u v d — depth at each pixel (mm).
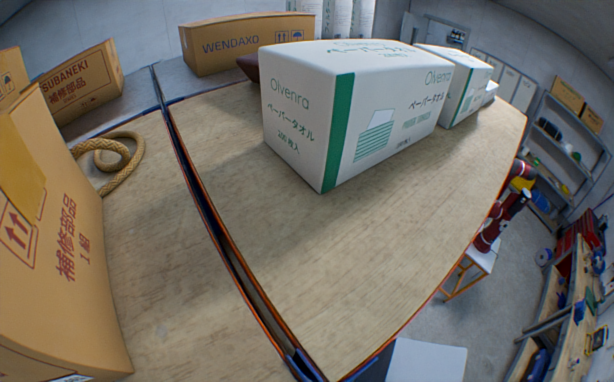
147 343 118
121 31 1484
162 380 101
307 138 190
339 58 157
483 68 269
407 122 227
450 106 289
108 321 111
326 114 155
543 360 726
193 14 1821
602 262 634
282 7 2285
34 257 65
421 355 983
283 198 212
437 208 203
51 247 85
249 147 265
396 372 936
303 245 178
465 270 1819
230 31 419
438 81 214
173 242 177
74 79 324
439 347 996
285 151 234
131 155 262
